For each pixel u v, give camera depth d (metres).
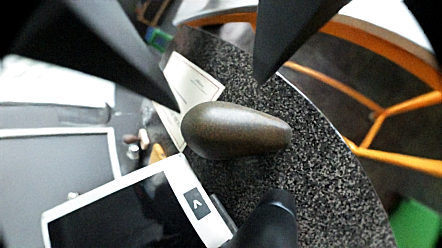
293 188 0.111
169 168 0.126
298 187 0.108
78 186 0.216
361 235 0.064
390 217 0.343
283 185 0.118
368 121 0.453
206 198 0.122
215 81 0.155
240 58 0.130
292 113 0.106
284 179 0.117
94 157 0.296
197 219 0.106
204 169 0.187
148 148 0.322
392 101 0.337
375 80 0.388
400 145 0.333
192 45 0.180
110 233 0.072
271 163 0.125
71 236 0.054
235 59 0.134
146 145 0.306
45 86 0.203
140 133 0.308
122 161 0.356
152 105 0.288
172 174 0.123
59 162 0.197
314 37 0.575
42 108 0.190
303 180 0.105
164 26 1.898
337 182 0.084
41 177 0.140
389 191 0.384
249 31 0.883
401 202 0.300
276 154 0.120
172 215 0.101
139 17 1.504
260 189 0.135
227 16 0.160
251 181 0.141
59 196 0.163
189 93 0.190
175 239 0.090
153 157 0.264
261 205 0.092
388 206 0.378
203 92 0.171
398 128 0.334
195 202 0.113
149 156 0.323
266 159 0.128
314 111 0.092
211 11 0.156
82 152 0.270
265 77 0.056
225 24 1.022
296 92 0.100
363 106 0.481
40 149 0.159
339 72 0.539
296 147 0.107
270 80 0.114
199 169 0.194
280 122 0.091
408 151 0.293
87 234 0.062
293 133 0.108
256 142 0.093
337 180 0.084
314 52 0.611
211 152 0.099
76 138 0.271
